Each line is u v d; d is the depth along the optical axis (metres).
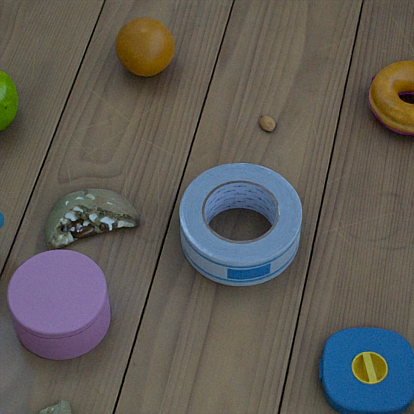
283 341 1.212
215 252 1.217
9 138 1.366
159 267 1.264
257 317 1.228
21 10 1.483
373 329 1.198
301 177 1.332
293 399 1.174
